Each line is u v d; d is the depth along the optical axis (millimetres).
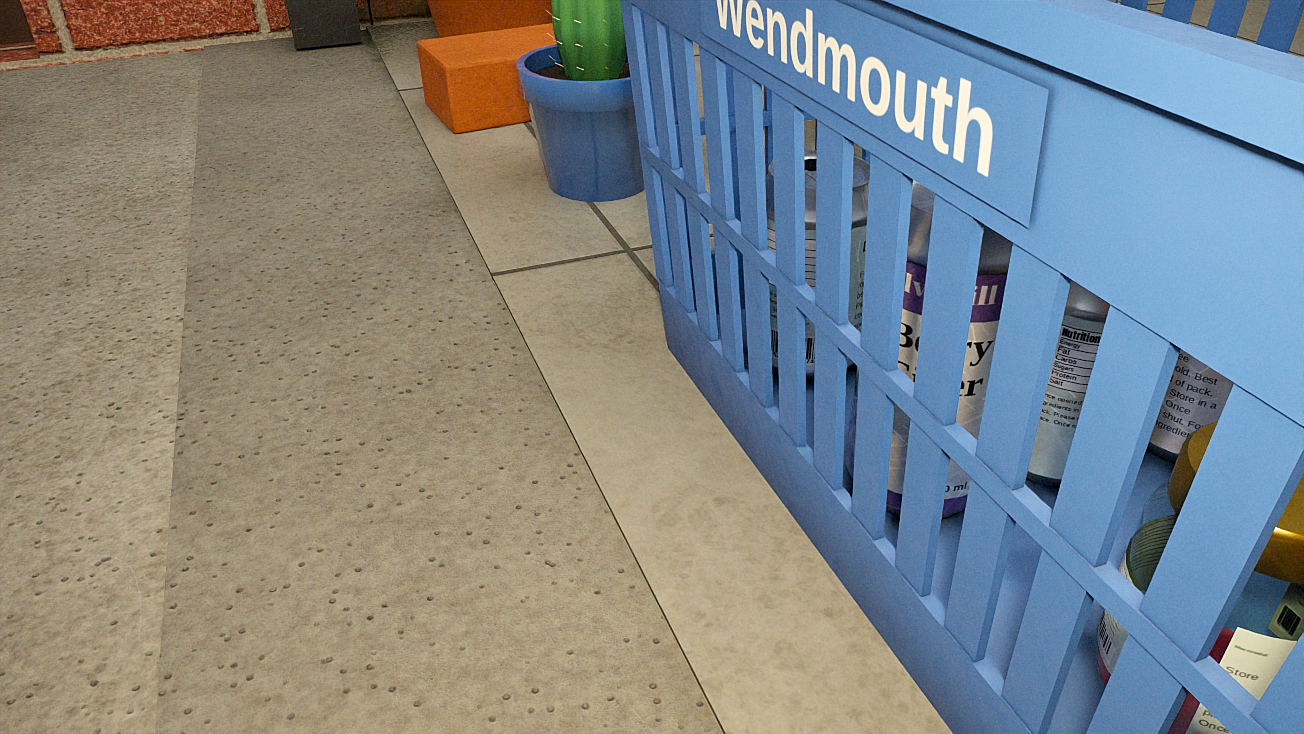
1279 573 283
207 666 381
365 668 380
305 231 723
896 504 425
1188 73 168
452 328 601
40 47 1119
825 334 356
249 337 594
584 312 608
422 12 1254
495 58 870
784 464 437
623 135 720
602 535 443
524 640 391
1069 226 216
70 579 428
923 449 312
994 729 317
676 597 405
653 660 382
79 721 365
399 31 1212
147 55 1164
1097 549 241
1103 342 218
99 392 553
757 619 394
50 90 1051
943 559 417
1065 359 409
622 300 621
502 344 584
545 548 436
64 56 1132
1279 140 155
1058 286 228
